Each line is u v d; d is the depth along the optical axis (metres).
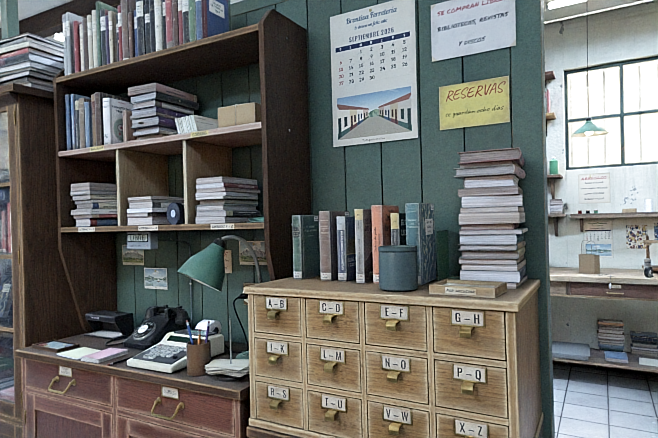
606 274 3.894
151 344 1.831
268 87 1.537
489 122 1.439
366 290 1.244
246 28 1.555
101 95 1.974
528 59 1.388
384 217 1.380
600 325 4.199
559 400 3.670
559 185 4.526
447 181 1.507
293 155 1.653
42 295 2.054
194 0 1.697
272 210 1.540
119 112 1.979
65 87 2.087
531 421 1.195
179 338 1.735
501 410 1.047
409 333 1.146
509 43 1.409
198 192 1.705
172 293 2.105
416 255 1.229
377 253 1.368
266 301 1.350
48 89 2.186
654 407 3.518
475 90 1.458
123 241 2.257
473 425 1.075
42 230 2.059
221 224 1.617
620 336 4.126
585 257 3.995
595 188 4.383
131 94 1.845
